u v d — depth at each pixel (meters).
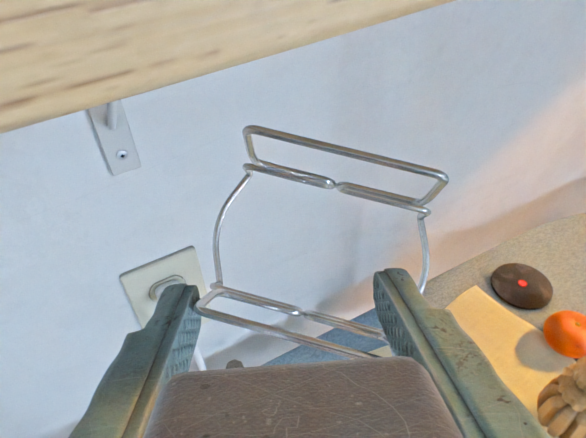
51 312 0.426
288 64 0.389
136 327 0.489
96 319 0.456
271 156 0.438
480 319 0.592
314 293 0.608
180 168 0.399
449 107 0.516
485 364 0.112
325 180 0.194
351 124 0.462
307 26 0.058
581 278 0.630
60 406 0.507
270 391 0.054
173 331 0.138
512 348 0.564
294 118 0.425
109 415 0.104
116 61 0.050
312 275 0.583
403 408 0.050
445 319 0.133
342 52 0.407
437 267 0.726
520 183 0.691
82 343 0.467
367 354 0.151
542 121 0.620
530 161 0.667
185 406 0.053
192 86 0.360
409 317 0.137
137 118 0.355
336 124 0.453
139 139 0.366
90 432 0.099
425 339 0.125
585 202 0.842
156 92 0.350
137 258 0.435
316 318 0.190
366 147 0.492
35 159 0.338
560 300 0.608
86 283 0.425
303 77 0.403
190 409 0.052
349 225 0.558
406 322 0.134
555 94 0.597
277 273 0.547
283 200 0.480
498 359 0.555
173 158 0.390
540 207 0.769
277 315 0.598
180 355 0.136
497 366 0.549
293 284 0.575
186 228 0.442
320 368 0.058
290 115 0.421
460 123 0.542
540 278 0.625
